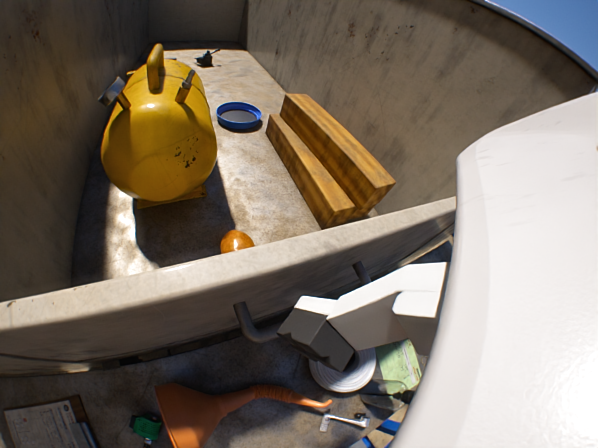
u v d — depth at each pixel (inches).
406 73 17.46
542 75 6.66
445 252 31.76
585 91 4.15
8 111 4.65
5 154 5.18
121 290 4.47
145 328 6.63
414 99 17.85
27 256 7.24
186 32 51.77
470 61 11.35
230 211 20.75
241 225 20.25
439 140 16.94
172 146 12.16
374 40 19.01
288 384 16.14
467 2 8.51
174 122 11.69
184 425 8.56
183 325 8.39
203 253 17.63
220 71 40.45
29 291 6.78
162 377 13.37
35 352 4.55
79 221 14.87
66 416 7.35
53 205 11.00
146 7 35.15
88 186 17.02
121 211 17.05
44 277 8.67
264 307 11.80
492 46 9.04
